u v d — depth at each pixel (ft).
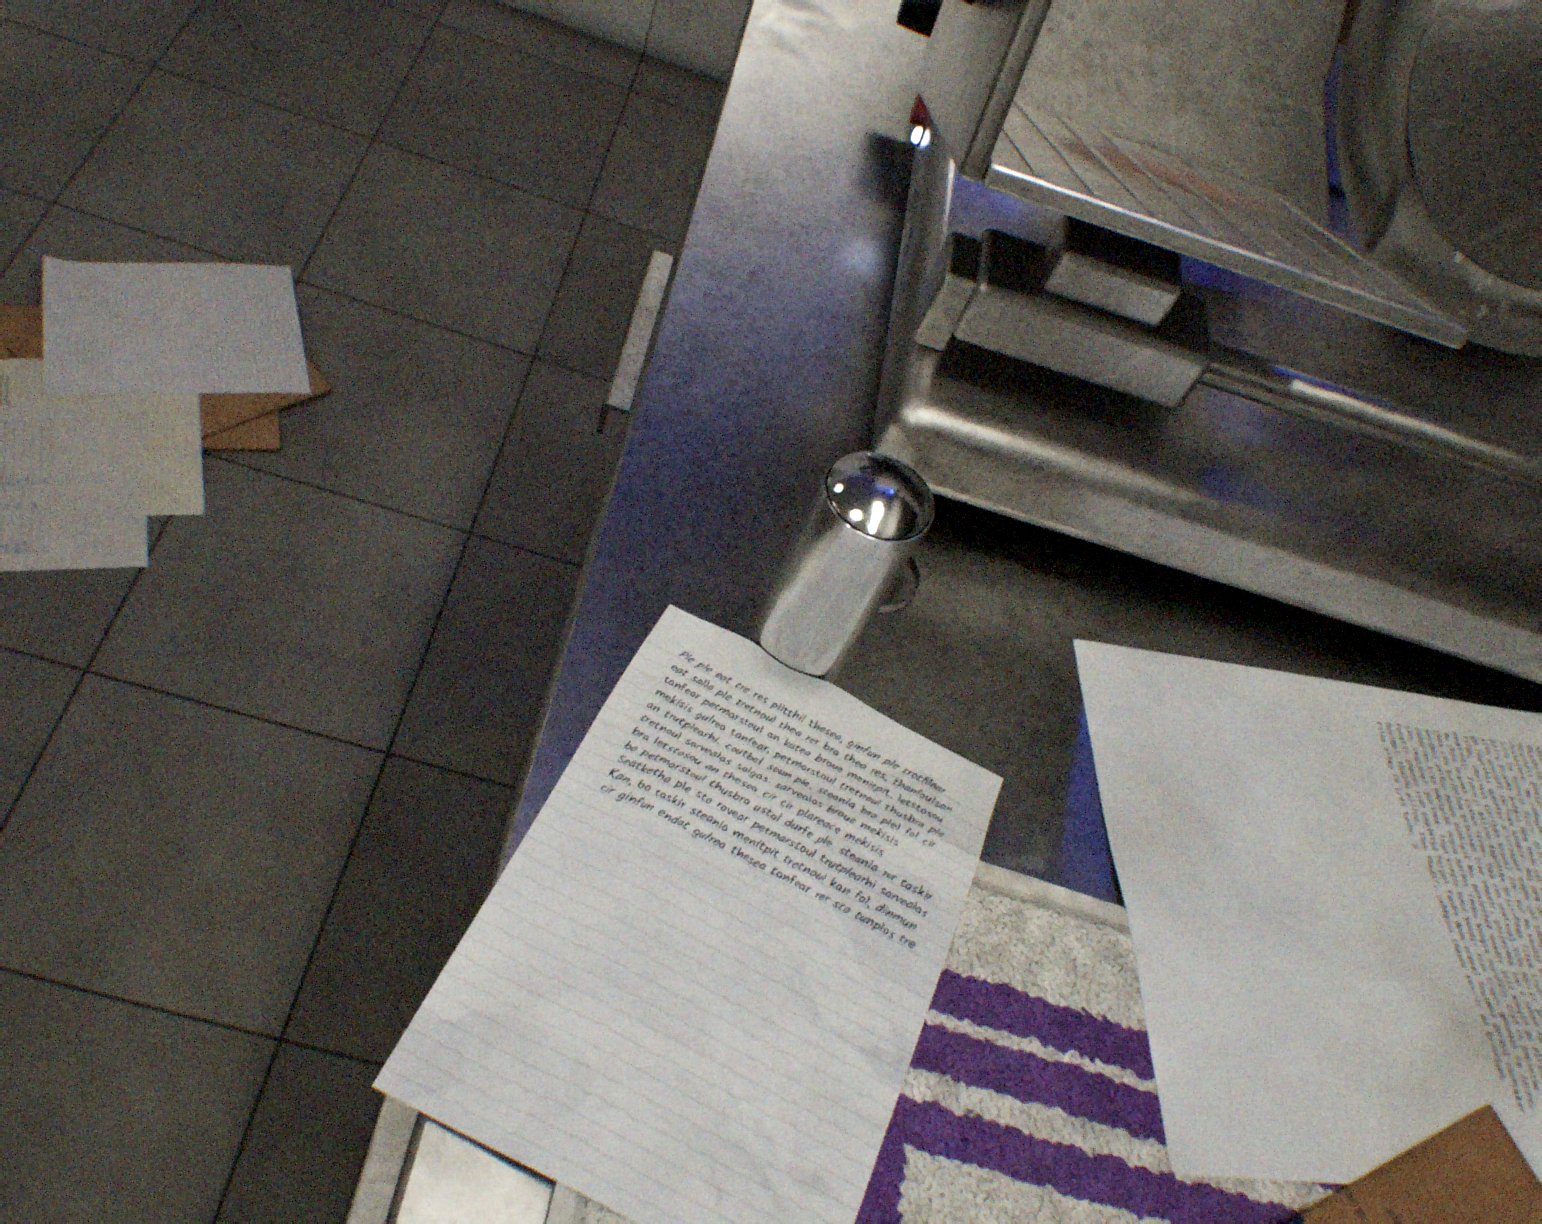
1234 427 2.023
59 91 6.109
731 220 2.300
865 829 1.704
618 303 6.314
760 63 2.564
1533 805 2.049
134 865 4.361
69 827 4.372
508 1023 1.473
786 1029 1.537
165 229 5.832
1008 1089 1.571
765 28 2.631
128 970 4.186
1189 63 2.045
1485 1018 1.800
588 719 1.705
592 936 1.540
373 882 4.531
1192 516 1.934
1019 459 1.901
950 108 1.661
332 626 5.008
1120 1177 1.552
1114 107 2.075
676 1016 1.512
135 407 5.214
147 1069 4.050
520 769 4.891
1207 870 1.825
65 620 4.750
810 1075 1.516
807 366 2.158
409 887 4.553
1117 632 2.022
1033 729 1.882
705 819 1.652
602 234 6.538
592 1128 1.425
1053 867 1.769
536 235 6.413
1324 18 2.012
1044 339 1.876
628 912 1.563
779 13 2.671
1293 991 1.745
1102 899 1.762
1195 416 2.014
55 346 5.320
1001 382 1.944
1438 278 2.177
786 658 1.764
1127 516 1.944
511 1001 1.486
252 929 4.349
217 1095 4.062
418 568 5.240
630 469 1.946
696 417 2.035
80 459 5.081
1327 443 2.059
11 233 5.604
